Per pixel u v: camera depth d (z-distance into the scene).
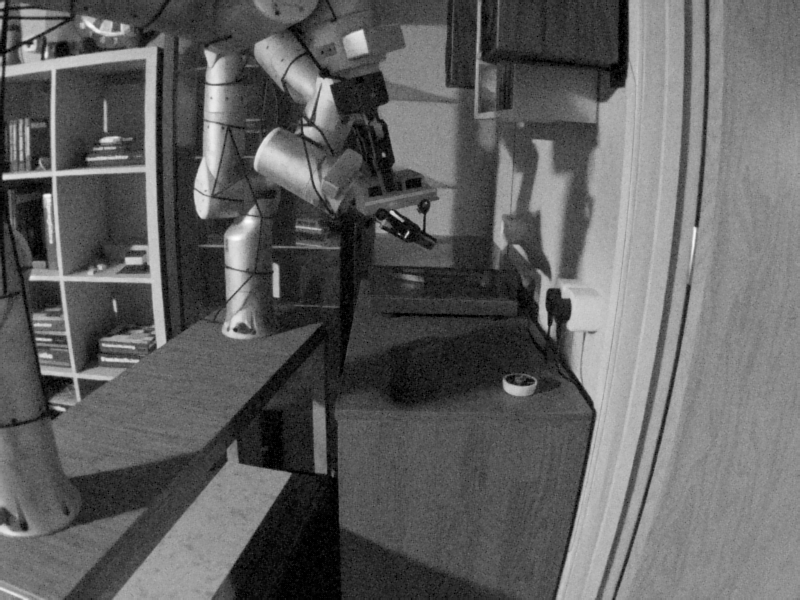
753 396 0.885
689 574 0.993
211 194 1.370
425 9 1.961
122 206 2.146
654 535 0.954
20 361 0.666
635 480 0.970
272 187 1.462
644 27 0.765
